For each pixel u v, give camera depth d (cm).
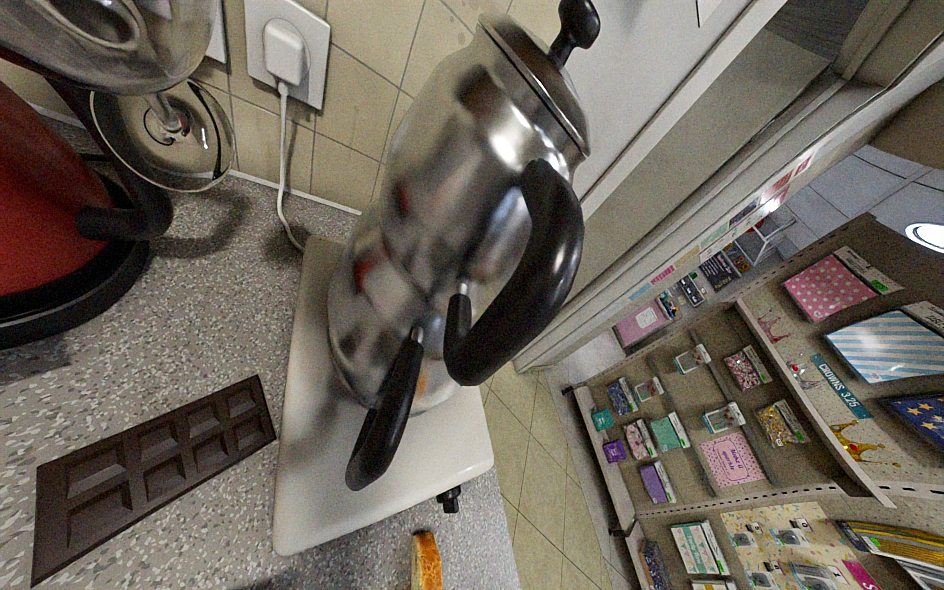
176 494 15.0
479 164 9.8
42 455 12.5
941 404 77.4
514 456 145.8
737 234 113.0
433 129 10.3
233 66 22.0
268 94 24.9
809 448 102.7
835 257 98.6
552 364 211.3
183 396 17.8
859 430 91.3
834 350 98.9
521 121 9.6
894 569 84.1
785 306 115.3
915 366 80.6
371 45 25.1
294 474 16.2
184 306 20.4
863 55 56.6
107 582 12.0
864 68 58.7
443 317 15.3
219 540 15.7
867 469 89.0
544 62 8.9
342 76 26.3
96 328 15.9
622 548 167.0
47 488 12.0
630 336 379.6
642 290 128.3
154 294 19.1
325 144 31.2
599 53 33.3
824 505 96.8
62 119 19.7
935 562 76.2
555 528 138.8
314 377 20.0
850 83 62.0
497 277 12.6
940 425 77.3
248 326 23.4
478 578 26.1
